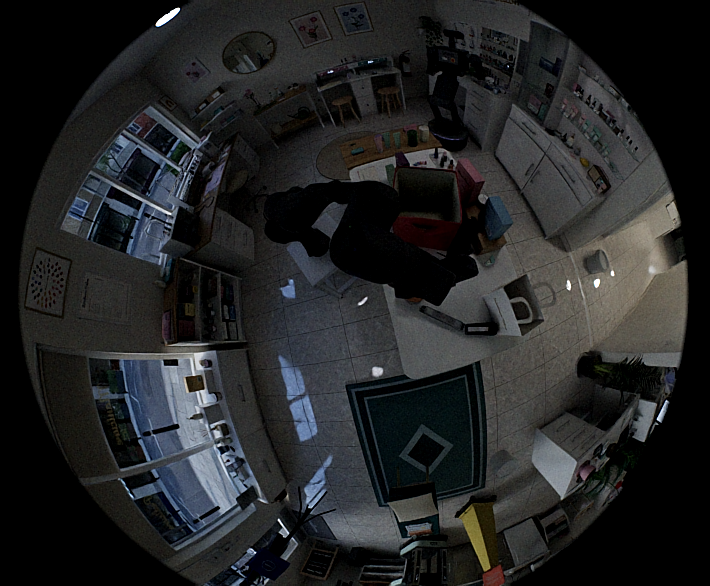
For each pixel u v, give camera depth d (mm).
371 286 1703
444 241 766
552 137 622
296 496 1434
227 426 1292
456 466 1145
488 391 1256
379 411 1472
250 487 1064
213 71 872
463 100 1530
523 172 1208
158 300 1189
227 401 1351
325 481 1421
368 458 1389
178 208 1235
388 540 971
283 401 1718
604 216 528
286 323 1858
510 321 583
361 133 2122
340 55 1266
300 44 959
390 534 1012
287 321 1859
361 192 310
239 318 1945
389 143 1036
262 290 2013
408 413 1405
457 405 1307
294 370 1747
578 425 560
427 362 798
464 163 628
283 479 1425
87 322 411
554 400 980
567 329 1083
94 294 508
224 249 1624
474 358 740
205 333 1662
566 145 569
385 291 908
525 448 952
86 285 430
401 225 716
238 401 1479
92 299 484
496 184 1531
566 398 919
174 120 1142
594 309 959
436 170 662
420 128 926
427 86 1849
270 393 1771
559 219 980
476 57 483
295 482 1487
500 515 678
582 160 483
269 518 1048
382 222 324
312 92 1871
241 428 1351
